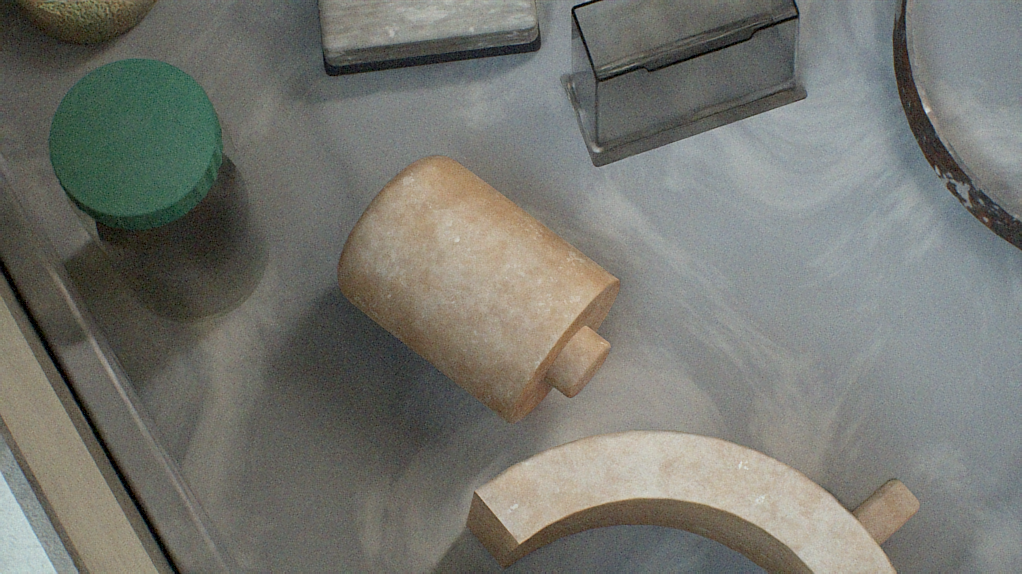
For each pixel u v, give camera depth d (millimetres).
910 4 930
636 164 934
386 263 850
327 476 895
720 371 906
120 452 807
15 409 594
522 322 835
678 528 884
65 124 782
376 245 850
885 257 920
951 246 921
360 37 921
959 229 923
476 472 895
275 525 889
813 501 753
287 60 951
